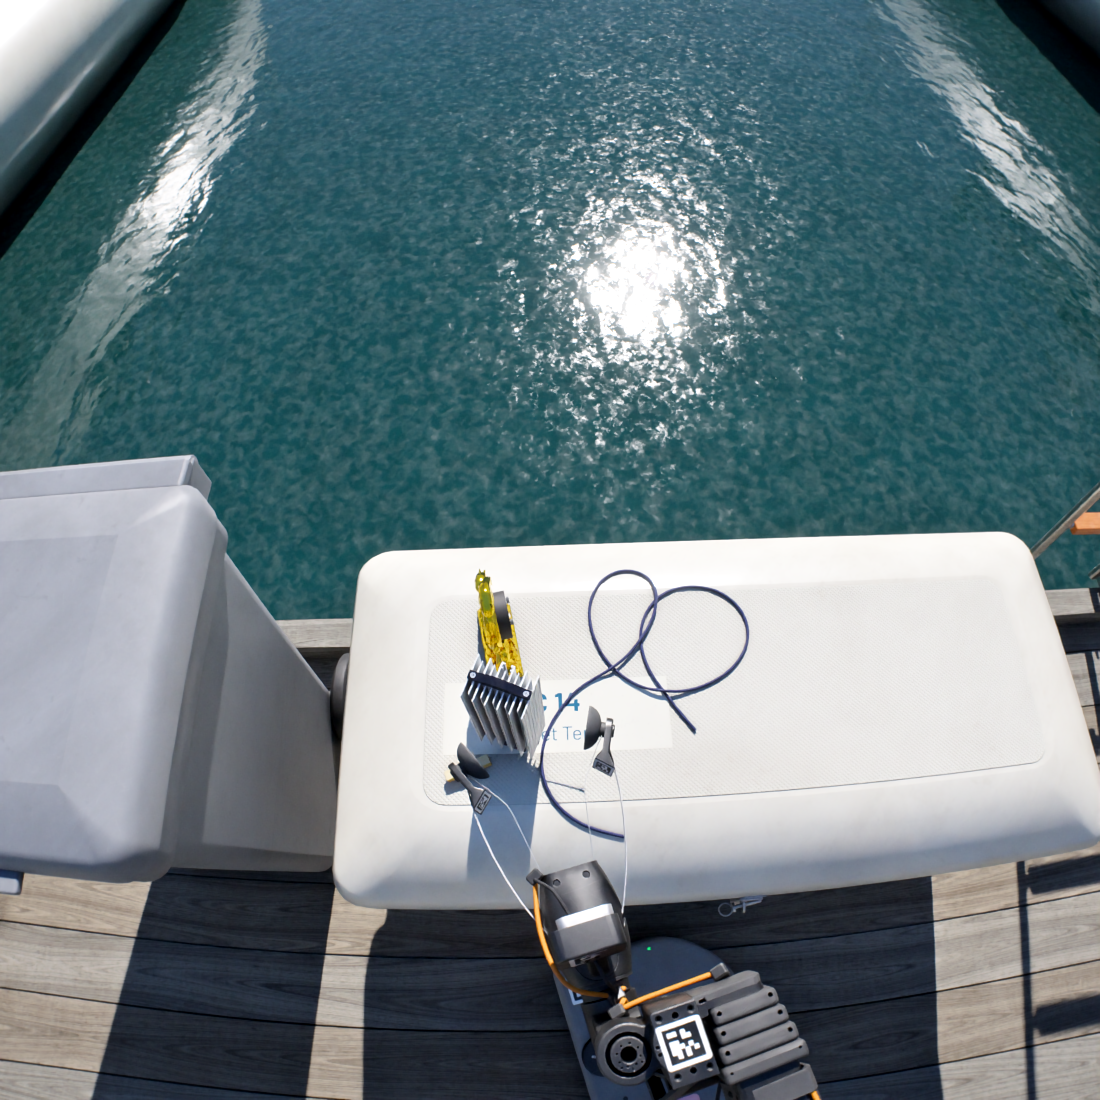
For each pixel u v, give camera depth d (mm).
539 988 1290
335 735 1435
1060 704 920
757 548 1081
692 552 1074
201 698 824
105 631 708
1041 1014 1209
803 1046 401
